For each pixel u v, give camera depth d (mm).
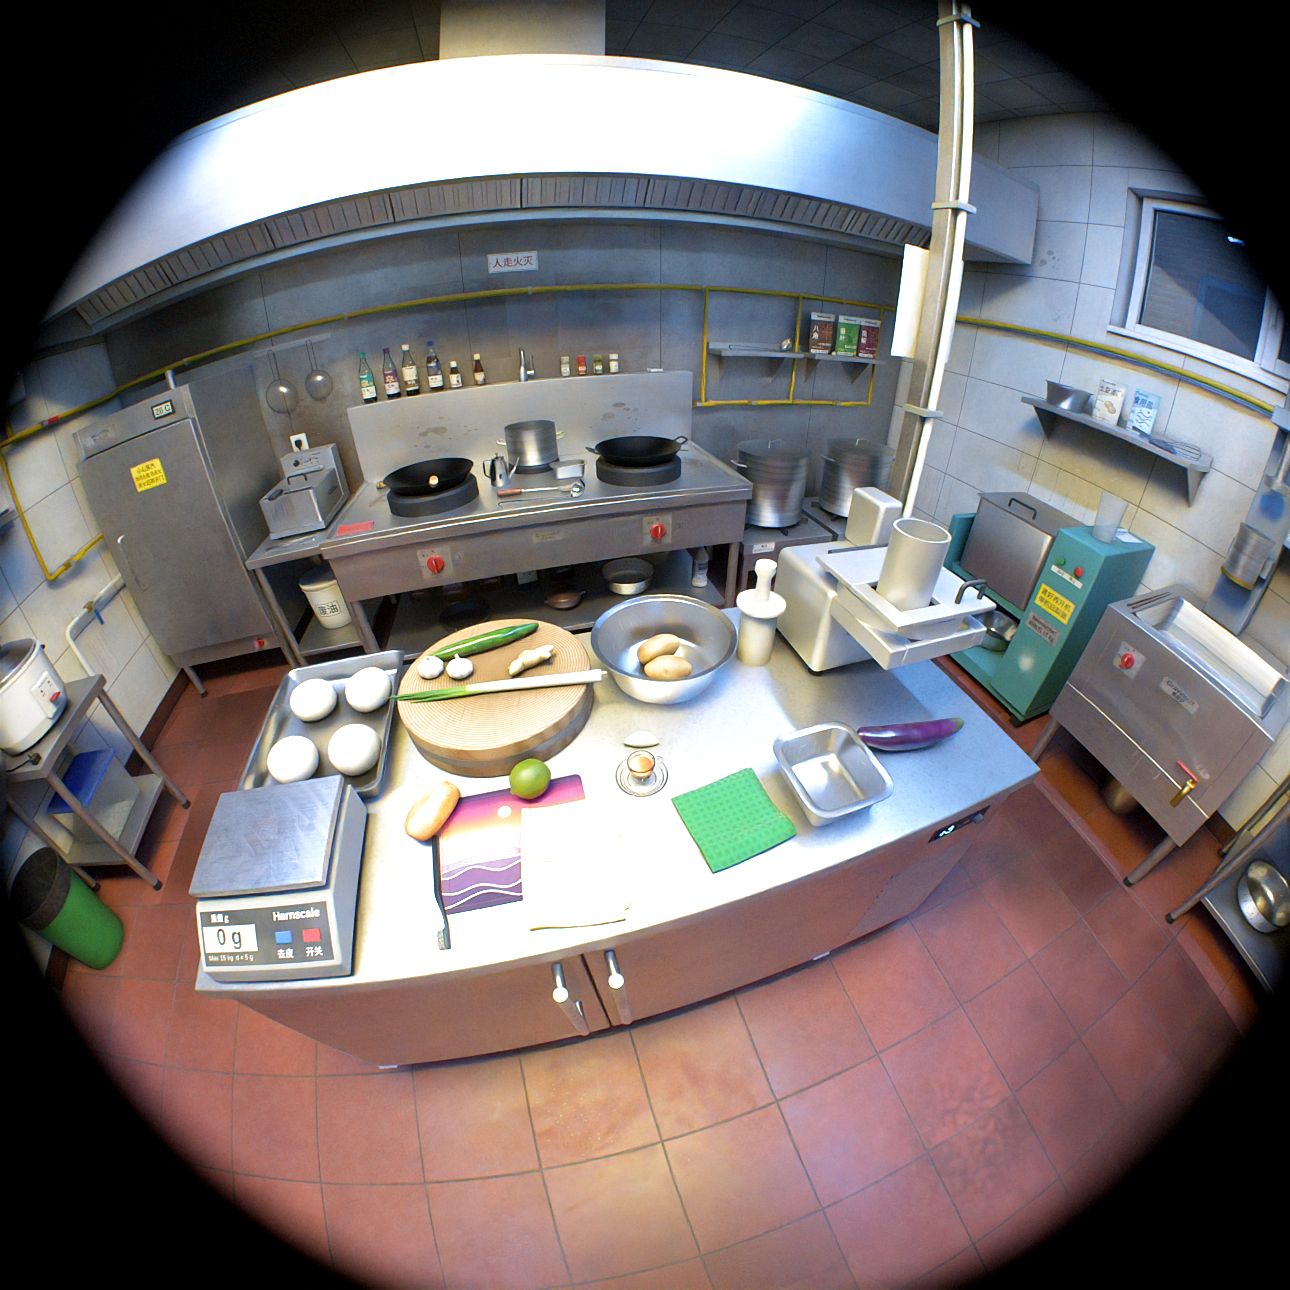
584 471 2159
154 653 1858
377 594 1830
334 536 1710
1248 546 964
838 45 1154
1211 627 1247
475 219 1627
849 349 2505
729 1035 1080
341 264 1677
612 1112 922
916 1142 805
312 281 1670
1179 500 1393
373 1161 741
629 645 1090
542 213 1692
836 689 986
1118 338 1438
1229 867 912
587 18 962
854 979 1180
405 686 868
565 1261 615
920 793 769
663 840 713
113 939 957
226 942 467
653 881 659
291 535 1903
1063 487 1948
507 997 700
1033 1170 661
